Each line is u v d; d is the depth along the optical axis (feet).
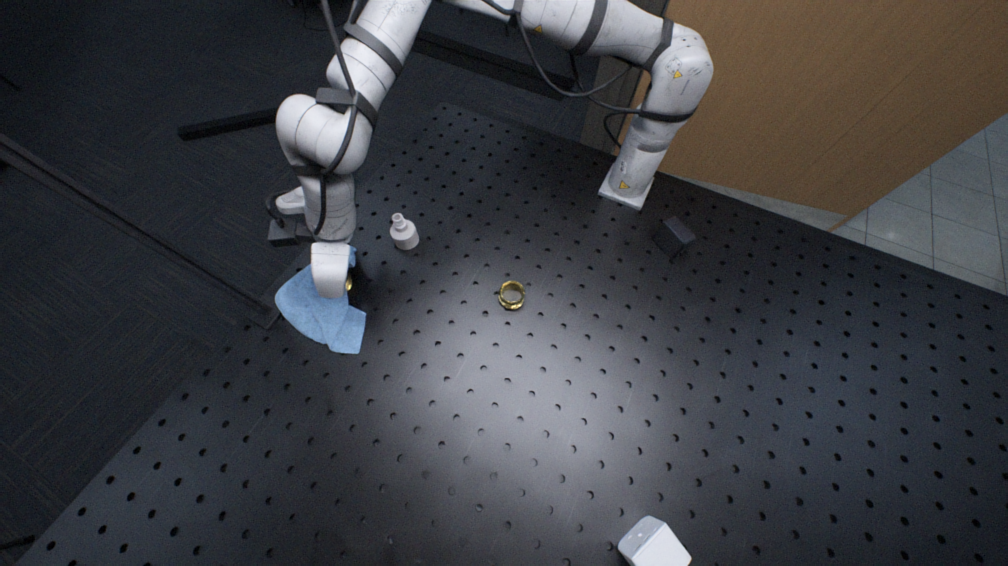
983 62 3.197
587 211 2.748
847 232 5.918
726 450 1.981
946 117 3.633
